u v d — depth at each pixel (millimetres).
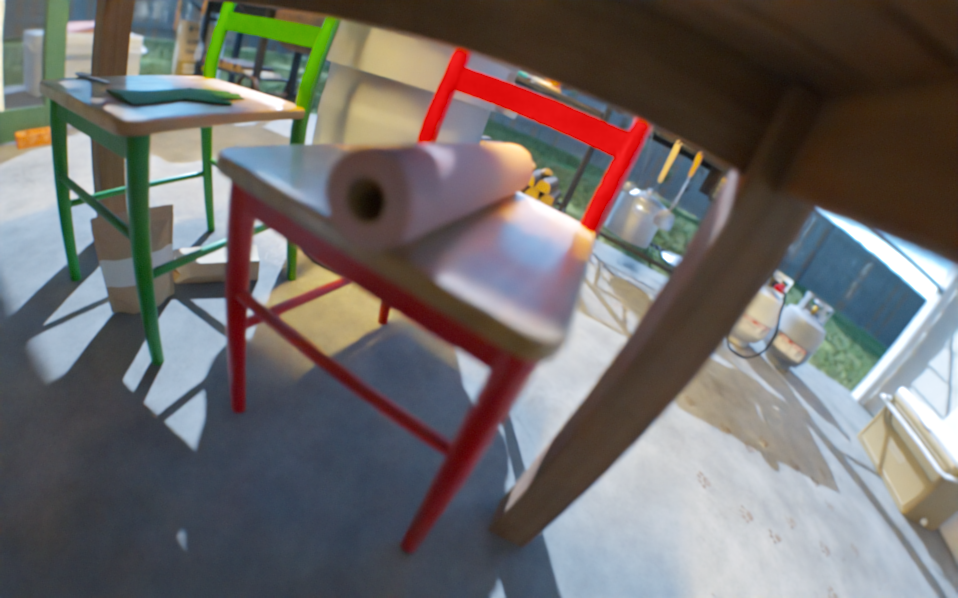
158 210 598
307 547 446
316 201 318
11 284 502
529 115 607
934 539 871
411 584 456
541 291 326
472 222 412
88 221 773
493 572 511
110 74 544
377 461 614
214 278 802
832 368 2390
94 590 261
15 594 193
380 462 615
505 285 311
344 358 789
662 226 1613
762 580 603
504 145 520
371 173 257
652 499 740
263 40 2050
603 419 408
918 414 1107
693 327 333
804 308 1798
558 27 292
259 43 2064
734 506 788
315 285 960
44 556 249
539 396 918
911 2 73
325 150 460
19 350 424
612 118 8043
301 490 515
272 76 2426
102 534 318
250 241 424
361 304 968
